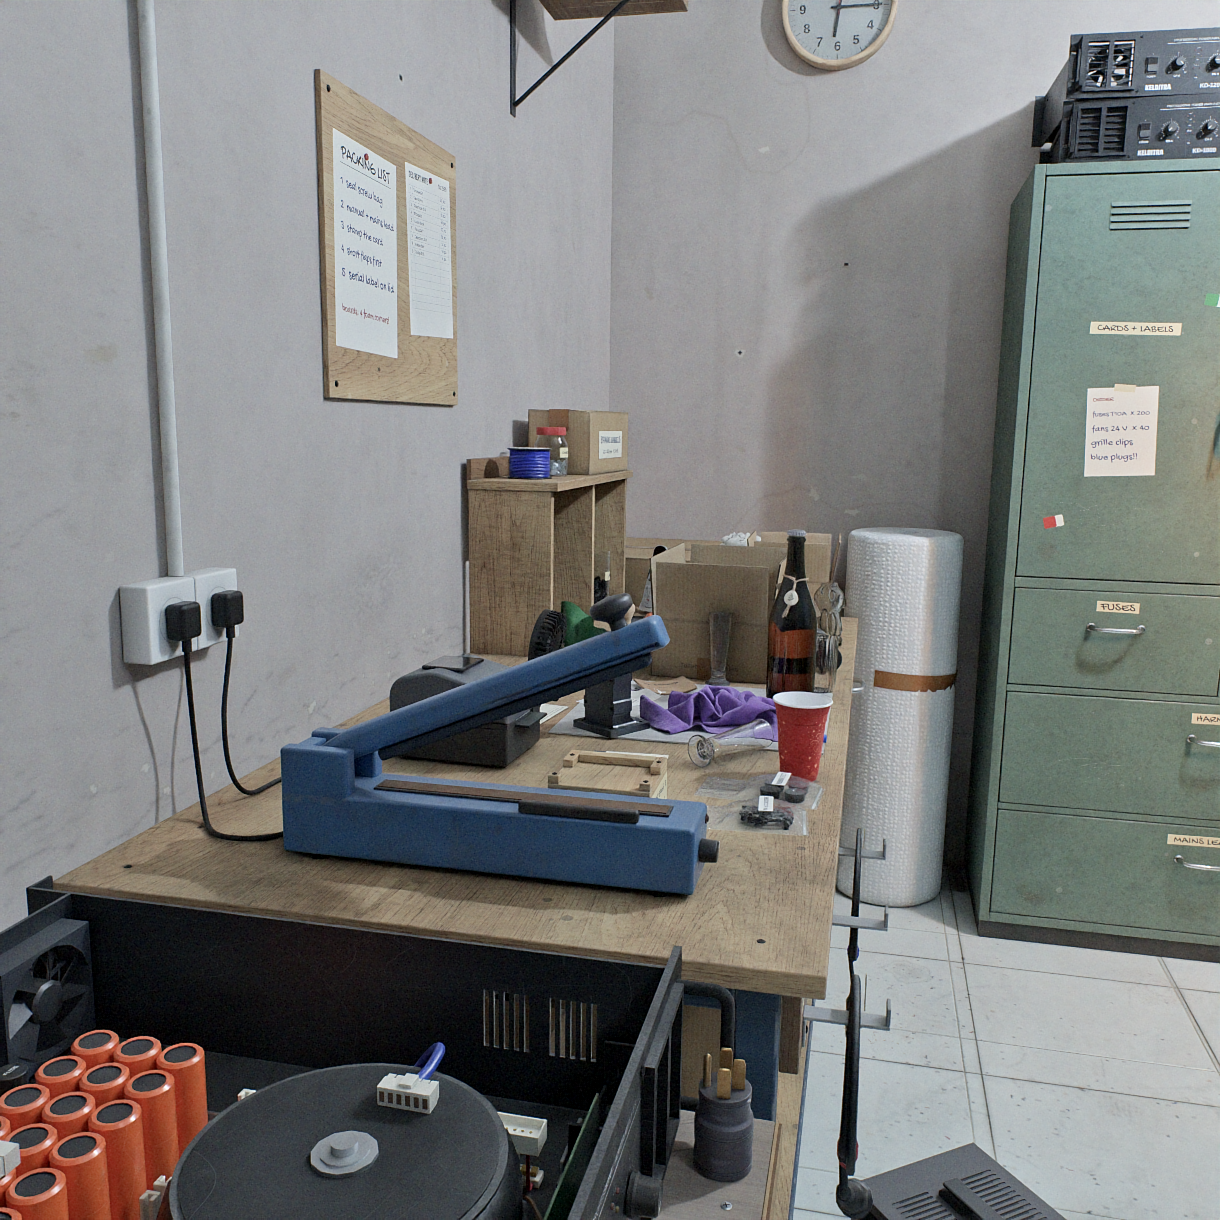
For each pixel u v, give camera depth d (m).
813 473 3.295
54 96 1.084
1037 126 2.995
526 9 2.451
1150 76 2.516
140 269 1.223
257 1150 0.649
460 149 2.117
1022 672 2.775
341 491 1.715
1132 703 2.727
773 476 3.324
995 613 2.891
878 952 2.826
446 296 2.057
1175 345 2.577
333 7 1.611
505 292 2.413
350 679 1.779
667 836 1.087
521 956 0.854
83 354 1.143
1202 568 2.641
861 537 2.994
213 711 1.406
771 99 3.153
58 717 1.135
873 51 3.043
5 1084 0.803
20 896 1.096
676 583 2.033
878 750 3.020
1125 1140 2.089
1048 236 2.601
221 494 1.398
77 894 0.941
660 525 3.427
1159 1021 2.514
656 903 1.091
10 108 1.031
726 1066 0.819
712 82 3.182
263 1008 0.916
